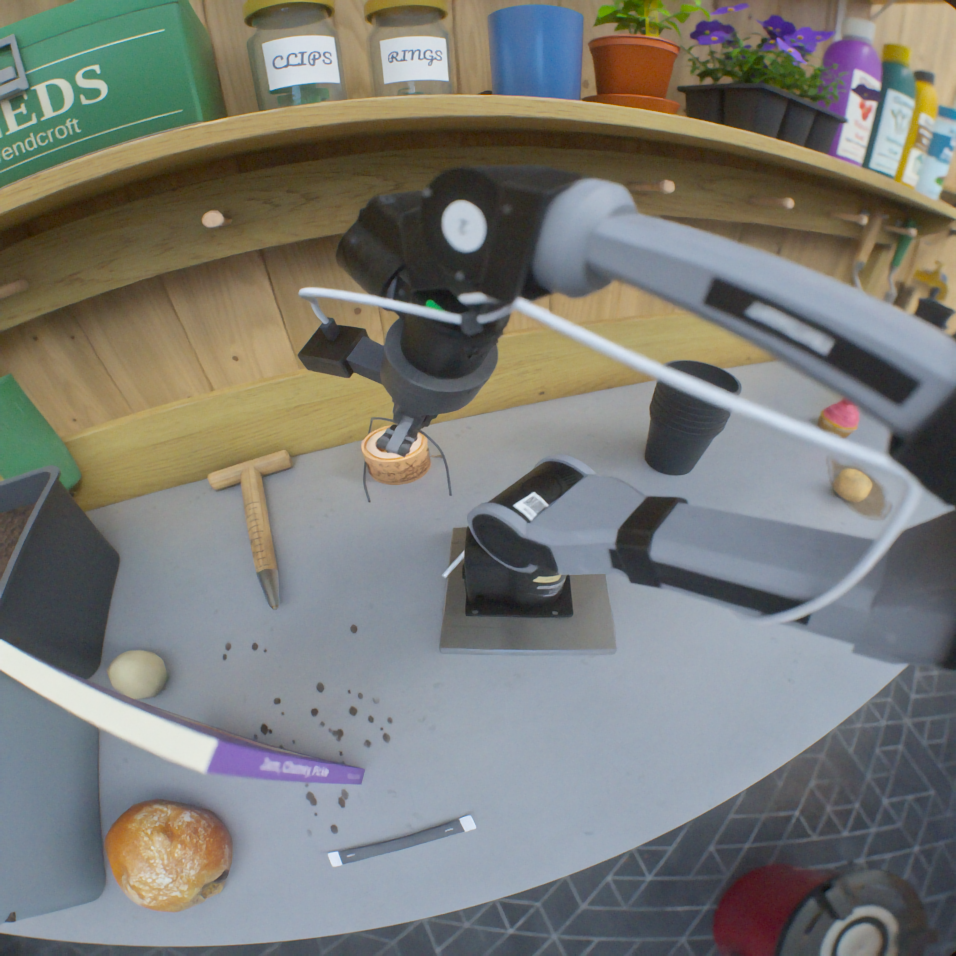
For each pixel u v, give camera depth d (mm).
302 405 518
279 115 207
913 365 83
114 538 466
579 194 126
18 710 200
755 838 732
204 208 311
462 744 294
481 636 353
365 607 394
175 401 465
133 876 156
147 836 182
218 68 248
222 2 195
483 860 223
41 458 381
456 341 218
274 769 156
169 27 134
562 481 287
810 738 261
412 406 292
